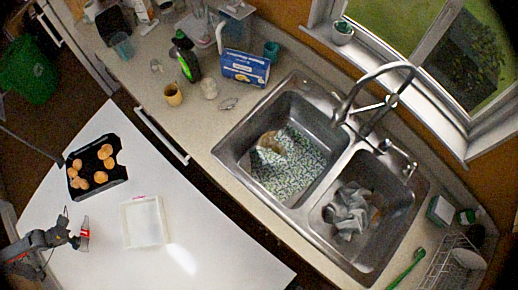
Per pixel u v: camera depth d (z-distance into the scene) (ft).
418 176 2.848
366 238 3.187
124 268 2.937
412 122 2.691
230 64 3.024
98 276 2.859
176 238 3.121
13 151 6.158
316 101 3.216
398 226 2.707
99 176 3.074
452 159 2.458
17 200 5.534
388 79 2.654
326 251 2.566
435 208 2.493
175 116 3.152
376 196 3.397
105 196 3.296
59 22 3.684
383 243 2.745
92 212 3.202
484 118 2.070
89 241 3.042
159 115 3.160
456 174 2.517
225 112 3.166
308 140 3.690
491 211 2.219
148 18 3.736
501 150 1.675
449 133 2.415
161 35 3.687
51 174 3.393
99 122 3.728
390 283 2.392
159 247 3.070
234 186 2.842
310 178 3.492
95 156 3.498
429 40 2.013
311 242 2.604
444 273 2.357
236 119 3.131
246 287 2.904
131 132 3.656
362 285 2.402
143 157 3.514
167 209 3.256
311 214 3.330
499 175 1.847
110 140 3.583
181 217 3.222
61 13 3.573
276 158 3.384
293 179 3.485
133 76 3.401
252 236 5.465
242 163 3.585
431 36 1.956
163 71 3.413
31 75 5.586
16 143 6.271
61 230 2.205
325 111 3.165
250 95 3.251
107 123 3.718
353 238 3.195
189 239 3.121
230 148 3.068
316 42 3.006
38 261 2.712
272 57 3.274
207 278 2.941
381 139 2.995
